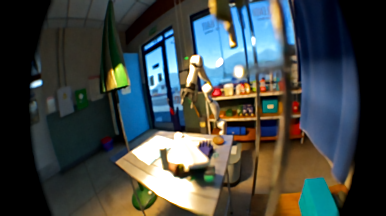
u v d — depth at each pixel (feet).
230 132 6.530
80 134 6.628
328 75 0.703
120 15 8.103
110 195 3.795
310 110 1.241
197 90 8.352
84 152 6.806
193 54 7.969
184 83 8.567
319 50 0.809
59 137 4.670
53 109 4.275
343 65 0.422
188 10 7.244
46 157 3.482
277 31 0.479
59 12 3.031
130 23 10.134
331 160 0.664
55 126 4.394
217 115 3.979
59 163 4.338
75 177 4.437
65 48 4.978
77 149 6.186
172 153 2.374
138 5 7.991
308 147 3.813
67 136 5.405
